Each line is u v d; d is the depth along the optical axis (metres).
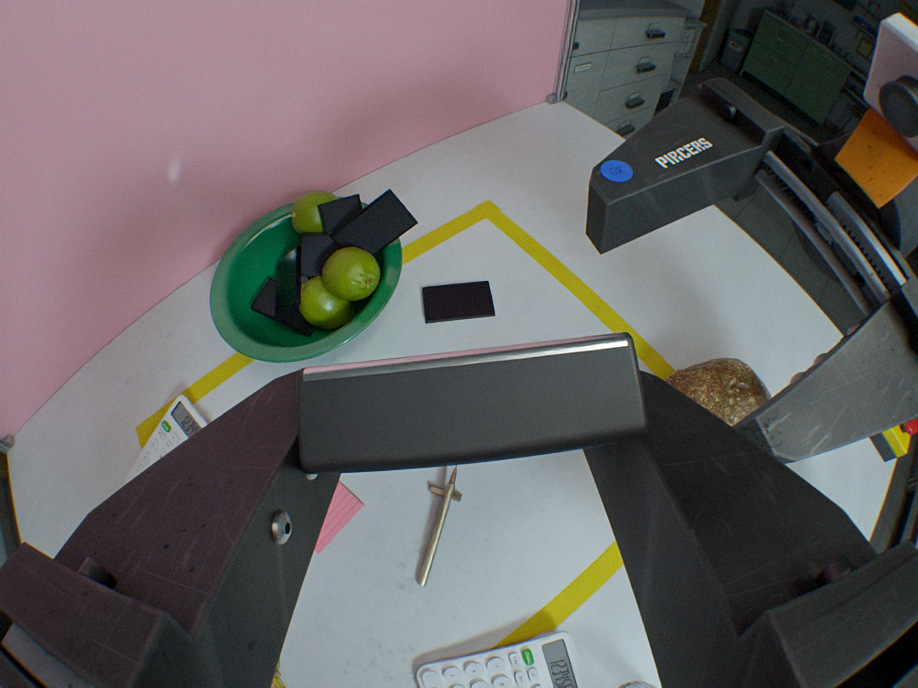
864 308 0.087
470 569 0.364
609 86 1.295
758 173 0.115
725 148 0.103
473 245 0.556
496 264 0.541
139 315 0.501
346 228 0.429
